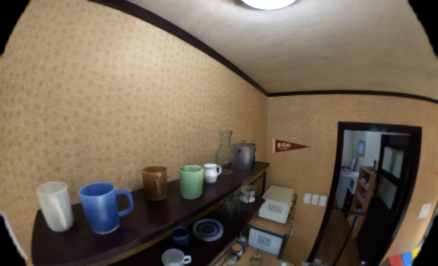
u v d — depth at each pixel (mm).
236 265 843
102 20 272
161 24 431
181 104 584
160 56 475
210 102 741
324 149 1214
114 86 355
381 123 825
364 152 2301
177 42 530
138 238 212
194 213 343
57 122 227
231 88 909
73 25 203
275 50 660
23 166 136
